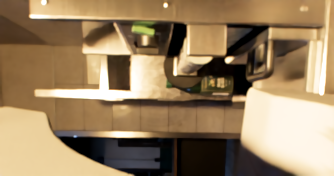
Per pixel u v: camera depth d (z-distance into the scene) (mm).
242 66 1426
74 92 1636
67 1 451
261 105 105
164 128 3300
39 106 3243
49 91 1633
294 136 90
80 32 2550
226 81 1395
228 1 455
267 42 504
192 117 3289
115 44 774
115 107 3258
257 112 109
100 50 776
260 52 600
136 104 3257
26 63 3177
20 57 3167
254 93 112
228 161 6102
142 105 3260
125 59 2014
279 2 457
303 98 90
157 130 3302
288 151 93
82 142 8706
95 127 3284
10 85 3206
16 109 90
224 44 464
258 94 108
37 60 3175
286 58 604
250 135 116
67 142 7223
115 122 3281
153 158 9206
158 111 3273
